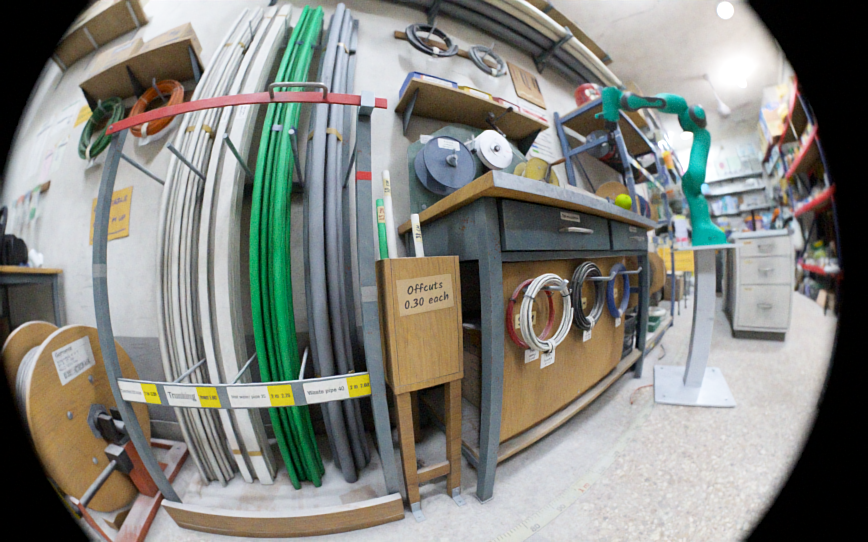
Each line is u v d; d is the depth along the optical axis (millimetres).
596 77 1434
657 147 2021
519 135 1145
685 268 1723
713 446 251
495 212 474
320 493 477
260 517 294
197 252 644
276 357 551
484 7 949
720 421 315
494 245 470
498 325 470
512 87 1255
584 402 649
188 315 477
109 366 209
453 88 801
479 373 754
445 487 545
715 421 335
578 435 657
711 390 485
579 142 1530
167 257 452
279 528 305
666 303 2191
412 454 459
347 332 671
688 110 501
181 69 477
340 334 629
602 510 307
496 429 471
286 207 619
